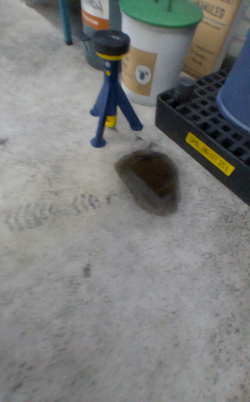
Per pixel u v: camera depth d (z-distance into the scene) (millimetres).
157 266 559
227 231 636
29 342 447
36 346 445
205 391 432
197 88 826
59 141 778
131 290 521
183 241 605
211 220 652
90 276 530
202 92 829
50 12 1415
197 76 1101
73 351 445
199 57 1040
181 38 733
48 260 542
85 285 517
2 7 1374
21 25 1268
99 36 588
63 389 414
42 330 460
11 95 900
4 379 414
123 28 775
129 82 891
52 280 517
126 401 413
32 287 504
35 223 594
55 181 678
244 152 656
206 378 443
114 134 825
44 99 907
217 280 554
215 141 667
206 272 563
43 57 1097
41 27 1283
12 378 416
